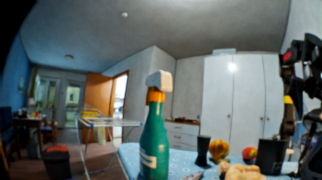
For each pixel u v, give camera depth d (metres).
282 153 0.222
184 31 1.726
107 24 1.315
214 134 1.769
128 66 2.681
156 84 0.209
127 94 2.595
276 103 1.291
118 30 1.562
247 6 0.887
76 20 0.892
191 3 1.053
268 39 1.408
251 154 0.298
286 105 0.388
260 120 1.415
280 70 0.395
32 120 0.731
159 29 1.676
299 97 0.152
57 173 0.667
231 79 1.650
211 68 1.822
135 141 2.365
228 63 1.670
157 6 1.112
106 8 0.935
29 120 0.662
